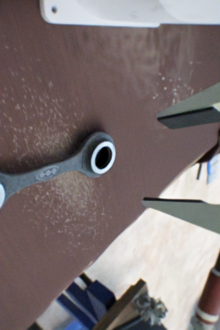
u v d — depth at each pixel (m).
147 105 0.332
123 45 0.281
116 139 0.315
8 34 0.206
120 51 0.280
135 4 0.197
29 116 0.236
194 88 0.386
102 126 0.295
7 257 0.264
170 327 3.149
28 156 0.247
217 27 0.378
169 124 0.172
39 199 0.269
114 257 2.027
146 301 0.643
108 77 0.280
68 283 0.334
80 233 0.321
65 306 1.042
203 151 0.459
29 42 0.218
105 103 0.288
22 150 0.241
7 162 0.235
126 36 0.280
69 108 0.260
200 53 0.371
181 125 0.171
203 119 0.158
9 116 0.225
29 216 0.267
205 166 2.040
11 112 0.225
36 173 0.242
